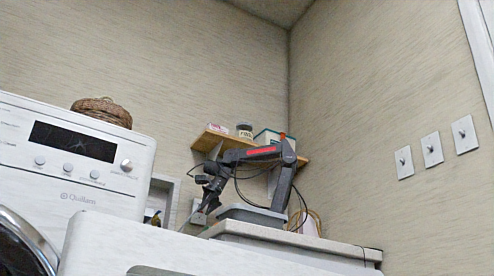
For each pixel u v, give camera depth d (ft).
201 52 7.241
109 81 6.117
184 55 7.025
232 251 2.688
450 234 3.904
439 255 3.950
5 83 5.361
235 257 2.678
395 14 5.564
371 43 5.882
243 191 6.467
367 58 5.872
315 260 3.846
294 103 7.546
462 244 3.764
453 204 3.962
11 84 5.393
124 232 2.233
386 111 5.198
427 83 4.693
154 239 2.338
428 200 4.241
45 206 2.321
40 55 5.756
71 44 6.063
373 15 6.025
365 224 4.990
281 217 4.233
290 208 6.675
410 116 4.795
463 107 4.160
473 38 4.224
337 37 6.788
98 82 6.022
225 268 2.574
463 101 4.179
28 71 5.577
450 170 4.097
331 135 6.172
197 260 2.462
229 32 7.794
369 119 5.461
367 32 6.046
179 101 6.582
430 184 4.273
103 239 2.131
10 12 5.803
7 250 2.011
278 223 4.241
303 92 7.345
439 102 4.459
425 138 4.476
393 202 4.673
